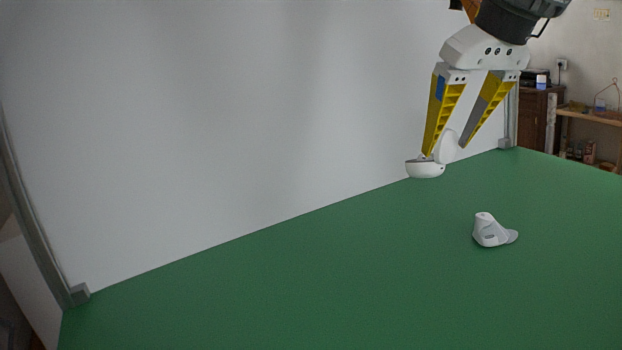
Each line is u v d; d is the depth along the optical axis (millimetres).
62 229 631
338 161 1050
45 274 595
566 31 2787
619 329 556
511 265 756
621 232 834
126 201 718
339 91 978
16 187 514
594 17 2542
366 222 966
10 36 441
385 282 733
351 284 733
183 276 773
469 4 358
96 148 641
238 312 662
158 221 781
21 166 536
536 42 3055
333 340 595
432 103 389
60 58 531
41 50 498
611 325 568
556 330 577
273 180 944
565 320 595
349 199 1103
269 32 805
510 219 934
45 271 594
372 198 1099
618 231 840
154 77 678
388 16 987
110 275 733
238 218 914
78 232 659
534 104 2819
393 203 1060
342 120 1014
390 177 1188
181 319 640
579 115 2559
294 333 611
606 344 532
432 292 697
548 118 2398
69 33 526
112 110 641
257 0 758
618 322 571
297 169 978
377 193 1130
